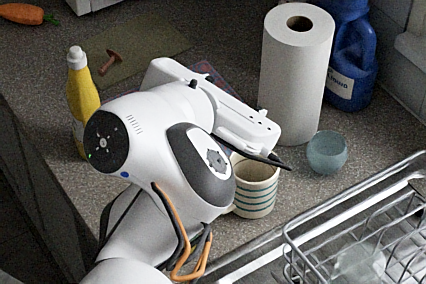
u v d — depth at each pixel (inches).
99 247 34.77
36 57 59.39
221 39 60.80
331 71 53.84
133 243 34.95
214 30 61.54
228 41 60.64
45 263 88.41
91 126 33.57
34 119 54.97
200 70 58.36
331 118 55.07
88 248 65.75
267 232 48.28
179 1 64.03
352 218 49.37
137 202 34.66
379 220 49.27
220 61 59.08
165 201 32.06
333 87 54.57
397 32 53.28
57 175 51.52
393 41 54.08
